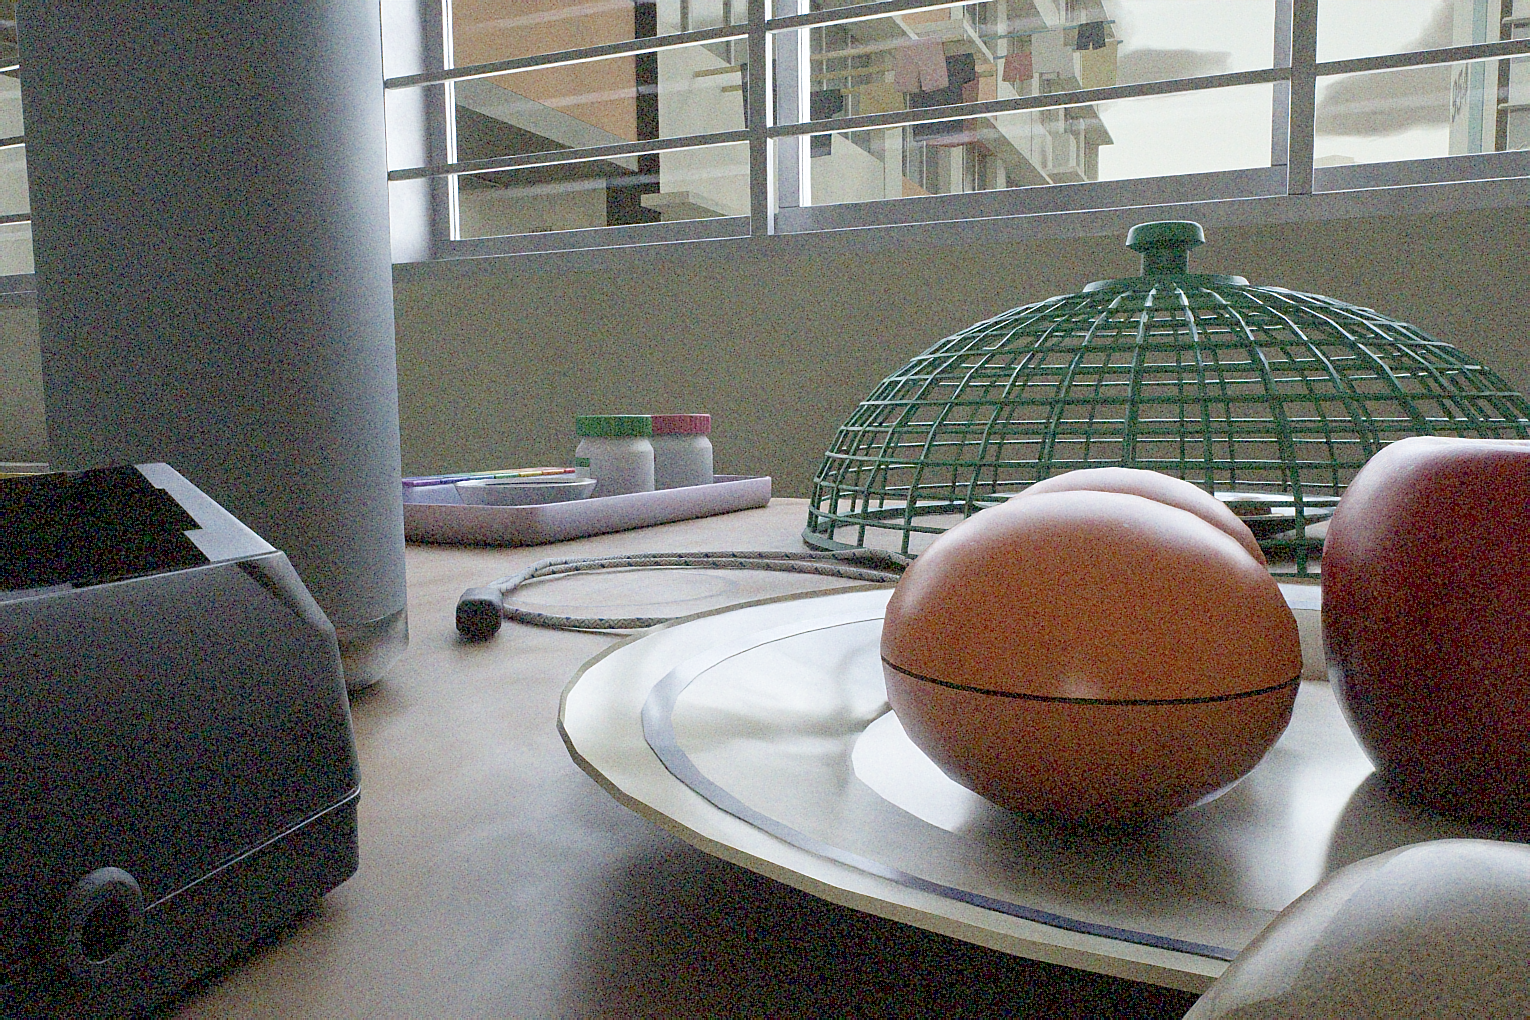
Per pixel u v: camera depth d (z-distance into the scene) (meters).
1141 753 0.153
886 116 1.337
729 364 1.382
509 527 0.615
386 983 0.144
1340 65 1.154
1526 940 0.064
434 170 1.588
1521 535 0.166
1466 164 1.194
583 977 0.145
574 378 1.467
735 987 0.142
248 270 0.255
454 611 0.417
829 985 0.142
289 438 0.263
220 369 0.254
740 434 1.384
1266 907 0.149
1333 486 0.736
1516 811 0.171
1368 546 0.185
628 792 0.150
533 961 0.149
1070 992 0.140
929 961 0.148
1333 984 0.066
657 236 1.562
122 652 0.129
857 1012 0.136
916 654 0.169
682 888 0.172
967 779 0.170
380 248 0.287
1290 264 1.138
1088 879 0.147
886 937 0.155
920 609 0.171
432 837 0.194
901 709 0.175
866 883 0.125
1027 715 0.156
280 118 0.258
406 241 1.654
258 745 0.148
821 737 0.213
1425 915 0.067
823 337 1.333
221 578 0.145
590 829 0.196
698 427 0.827
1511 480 0.169
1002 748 0.159
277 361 0.260
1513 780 0.169
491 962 0.149
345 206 0.272
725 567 0.527
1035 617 0.157
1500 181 1.106
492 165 1.551
